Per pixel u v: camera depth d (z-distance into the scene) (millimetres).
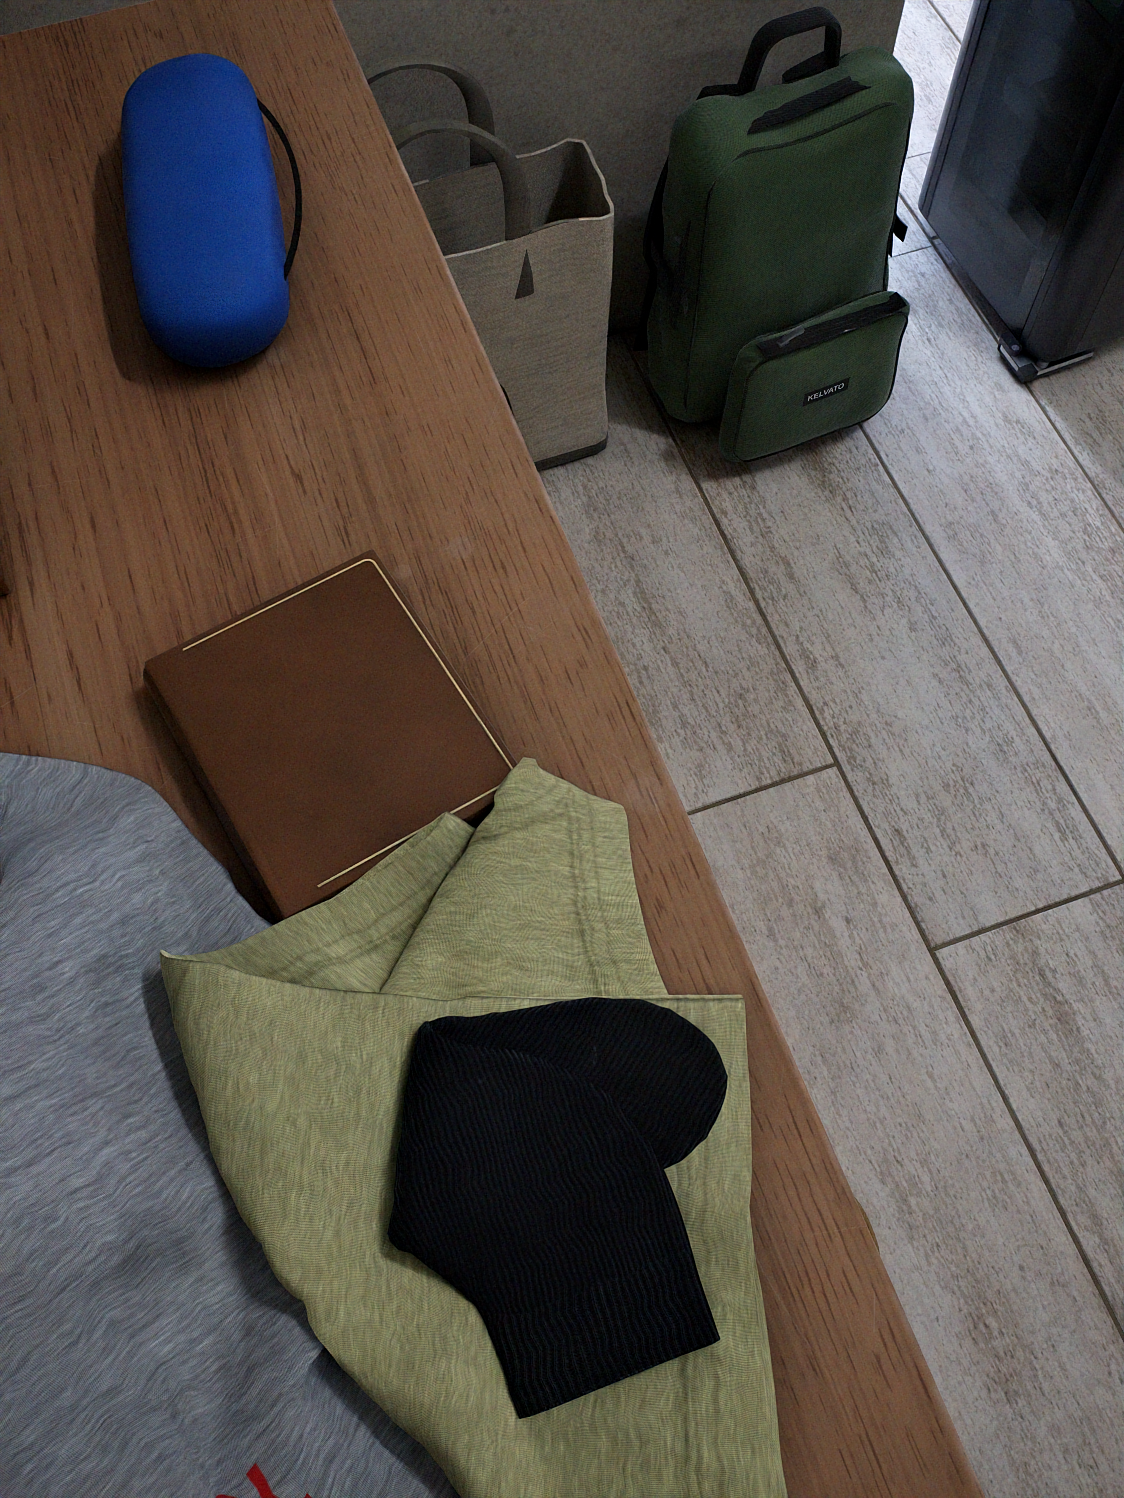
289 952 422
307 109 619
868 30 1361
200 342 525
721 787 1345
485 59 1242
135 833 442
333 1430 371
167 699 462
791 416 1431
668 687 1397
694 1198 393
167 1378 365
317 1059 396
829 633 1424
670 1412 357
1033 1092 1206
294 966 421
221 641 472
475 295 1259
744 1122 405
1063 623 1426
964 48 1468
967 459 1524
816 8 1205
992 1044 1226
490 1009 417
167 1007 423
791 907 1288
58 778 461
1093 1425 1087
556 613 495
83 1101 389
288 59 635
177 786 465
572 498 1507
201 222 532
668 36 1288
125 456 530
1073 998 1244
